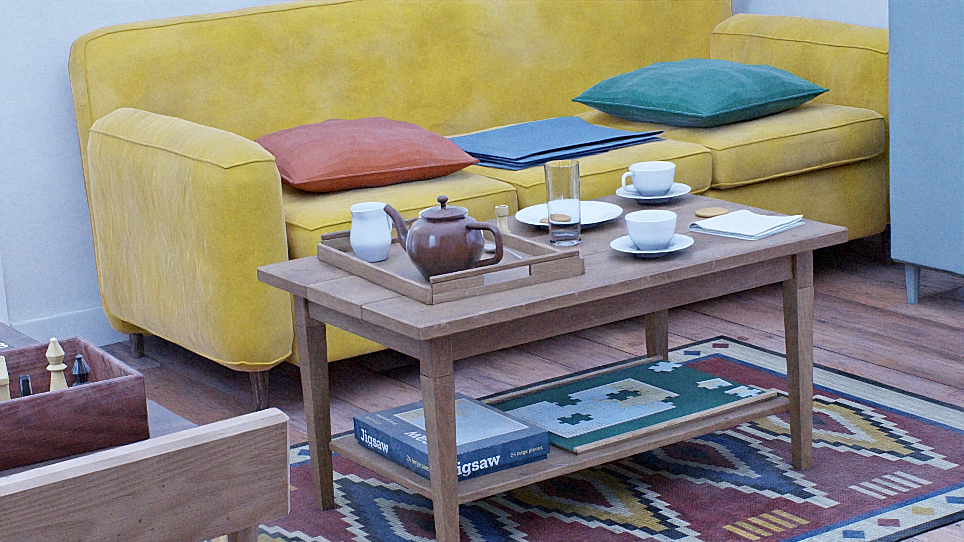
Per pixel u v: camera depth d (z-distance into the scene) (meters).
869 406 4.168
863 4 5.417
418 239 3.460
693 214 3.898
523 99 5.270
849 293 5.032
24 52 4.760
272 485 1.433
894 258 4.874
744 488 3.757
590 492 3.783
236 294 4.200
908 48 4.712
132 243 4.531
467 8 5.185
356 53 5.011
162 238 4.397
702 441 4.021
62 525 1.343
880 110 5.112
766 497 3.706
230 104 4.843
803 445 3.822
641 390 3.911
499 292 3.424
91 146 4.633
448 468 3.386
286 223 4.300
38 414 1.813
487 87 5.207
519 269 3.542
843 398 4.227
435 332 3.268
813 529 3.545
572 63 5.352
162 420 1.919
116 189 4.552
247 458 1.414
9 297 4.840
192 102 4.796
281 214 4.227
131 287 4.582
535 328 3.441
